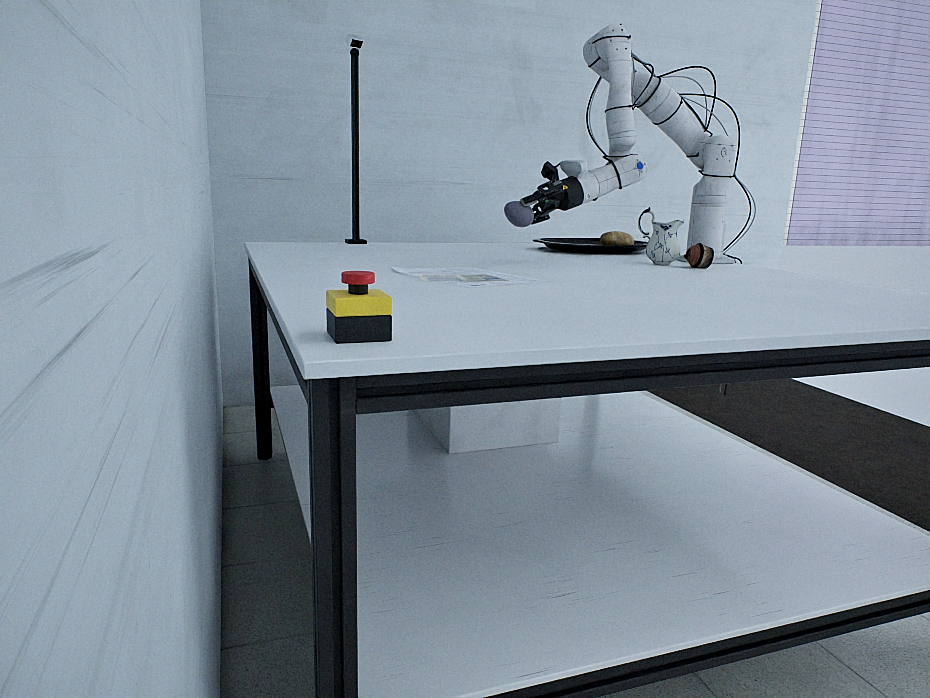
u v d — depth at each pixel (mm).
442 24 2649
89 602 242
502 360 778
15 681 162
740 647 1063
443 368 755
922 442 2580
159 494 464
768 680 1271
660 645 999
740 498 1496
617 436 1854
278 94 2517
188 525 697
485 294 1192
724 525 1370
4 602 157
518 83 2804
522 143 2872
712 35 3043
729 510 1437
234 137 2502
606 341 844
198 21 2040
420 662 946
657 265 1780
